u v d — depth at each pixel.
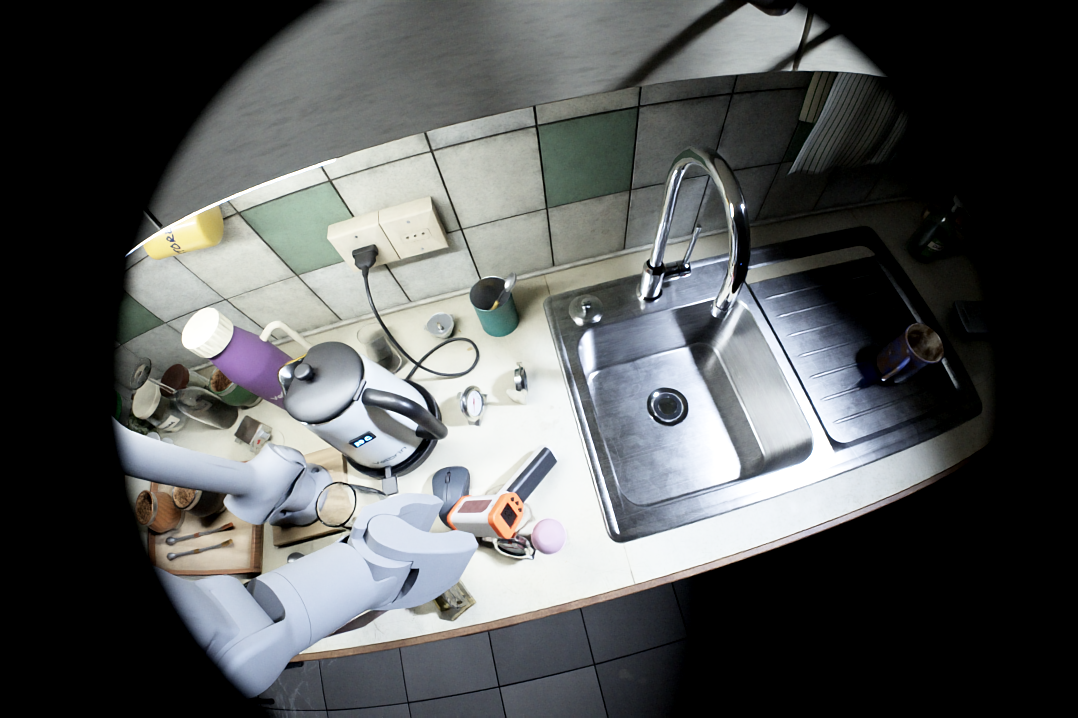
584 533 0.594
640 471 0.783
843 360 0.683
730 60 0.197
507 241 0.706
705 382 0.852
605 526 0.594
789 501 0.588
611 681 1.218
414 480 0.647
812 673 1.162
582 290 0.777
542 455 0.603
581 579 0.567
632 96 0.512
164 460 0.338
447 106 0.190
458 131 0.503
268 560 0.603
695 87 0.516
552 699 1.206
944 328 0.689
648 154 0.607
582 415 0.669
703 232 0.811
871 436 0.618
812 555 1.326
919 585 1.227
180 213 0.190
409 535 0.353
